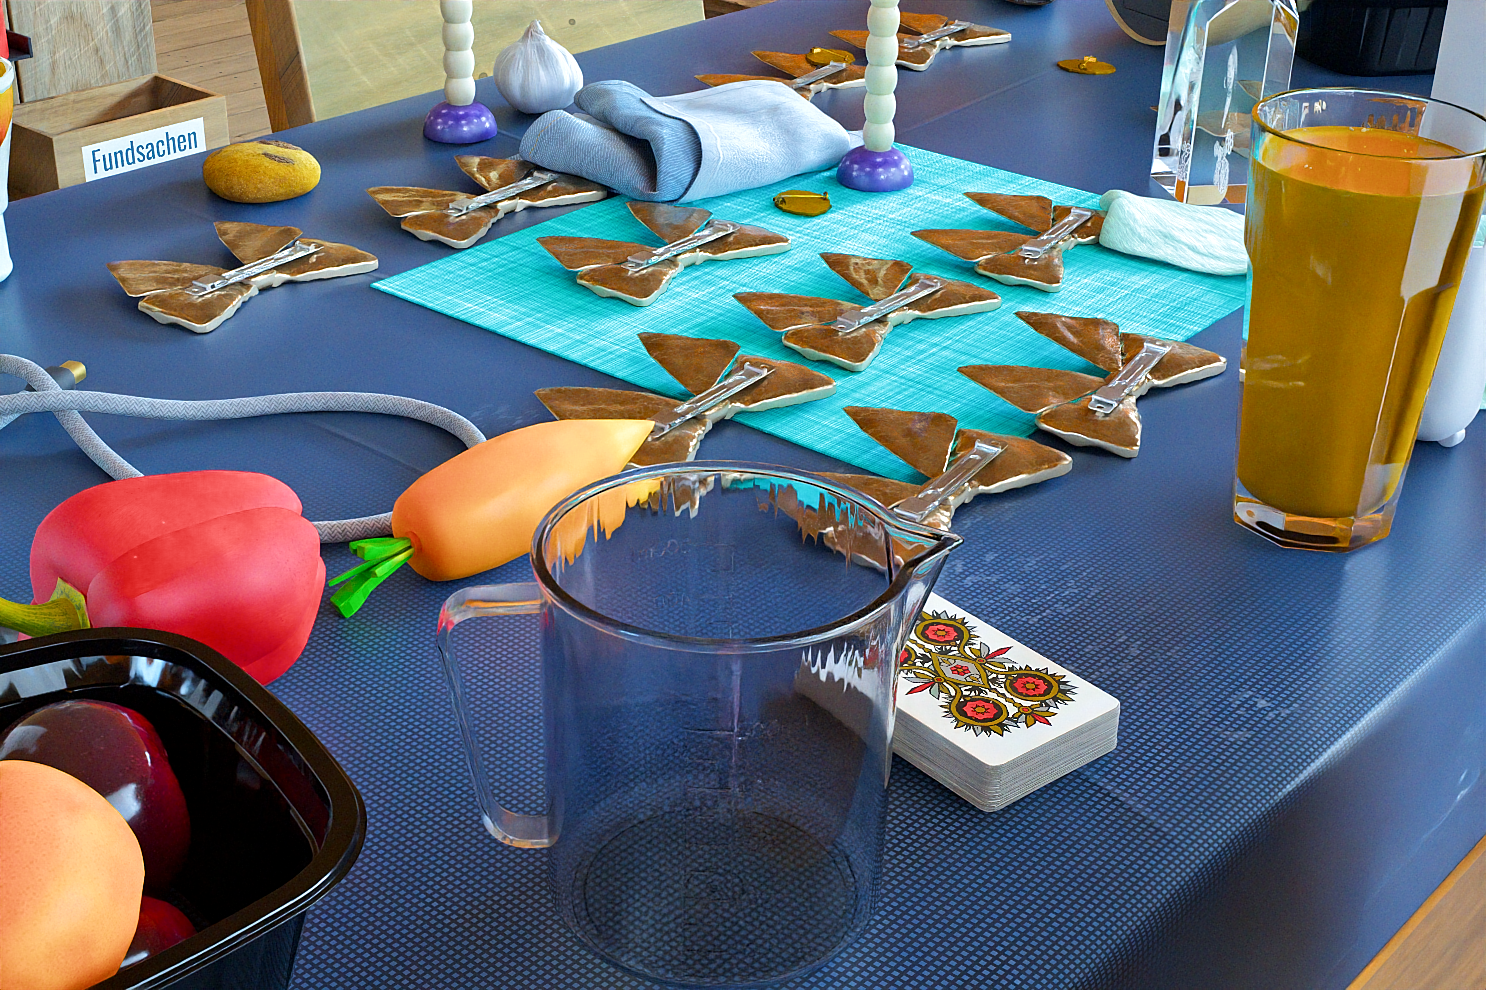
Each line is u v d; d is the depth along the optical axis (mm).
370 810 587
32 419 813
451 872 562
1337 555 734
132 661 553
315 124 1160
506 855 569
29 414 817
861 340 881
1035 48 1357
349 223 1024
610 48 1319
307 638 632
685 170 1043
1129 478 789
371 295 939
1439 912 399
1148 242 1007
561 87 1175
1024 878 561
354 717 629
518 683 649
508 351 885
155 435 803
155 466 779
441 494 686
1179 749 619
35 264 963
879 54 1060
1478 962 389
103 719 514
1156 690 651
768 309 909
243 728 528
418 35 1379
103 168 2081
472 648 667
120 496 605
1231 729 629
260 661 618
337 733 621
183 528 599
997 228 1036
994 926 542
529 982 523
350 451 794
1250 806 595
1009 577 717
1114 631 685
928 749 604
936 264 988
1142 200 1045
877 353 885
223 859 541
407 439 805
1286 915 631
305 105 1326
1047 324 893
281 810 510
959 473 760
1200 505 770
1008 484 770
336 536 724
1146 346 872
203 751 540
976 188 1092
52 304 920
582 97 1152
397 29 1366
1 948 425
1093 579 717
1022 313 904
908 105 1232
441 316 918
